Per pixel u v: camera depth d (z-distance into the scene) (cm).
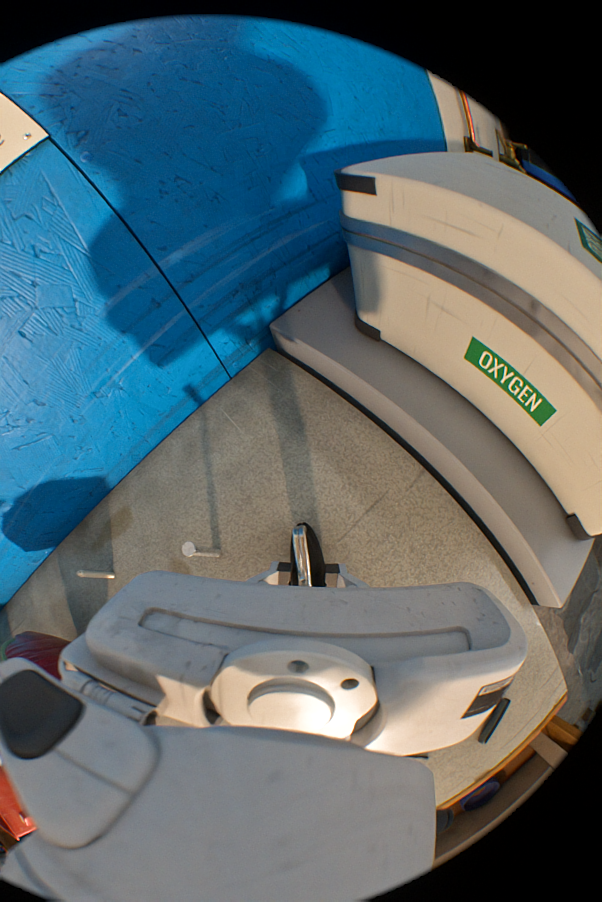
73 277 15.9
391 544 19.4
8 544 31.8
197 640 9.4
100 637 9.2
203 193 14.9
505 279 5.8
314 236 22.4
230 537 26.5
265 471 27.3
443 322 13.1
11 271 12.7
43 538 35.4
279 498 25.6
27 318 16.2
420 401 18.8
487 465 14.3
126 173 11.1
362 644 7.7
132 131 8.1
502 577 12.9
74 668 8.7
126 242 15.9
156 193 13.5
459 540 16.4
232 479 28.6
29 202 9.5
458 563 15.8
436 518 18.1
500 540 14.0
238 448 29.6
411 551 18.4
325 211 19.9
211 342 28.1
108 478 34.8
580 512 6.3
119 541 32.7
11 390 19.4
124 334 22.2
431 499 18.8
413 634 7.2
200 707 7.2
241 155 12.5
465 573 15.1
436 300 12.2
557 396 6.4
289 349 30.2
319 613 9.9
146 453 35.5
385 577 18.8
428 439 18.1
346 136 11.0
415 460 20.5
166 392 30.0
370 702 5.6
